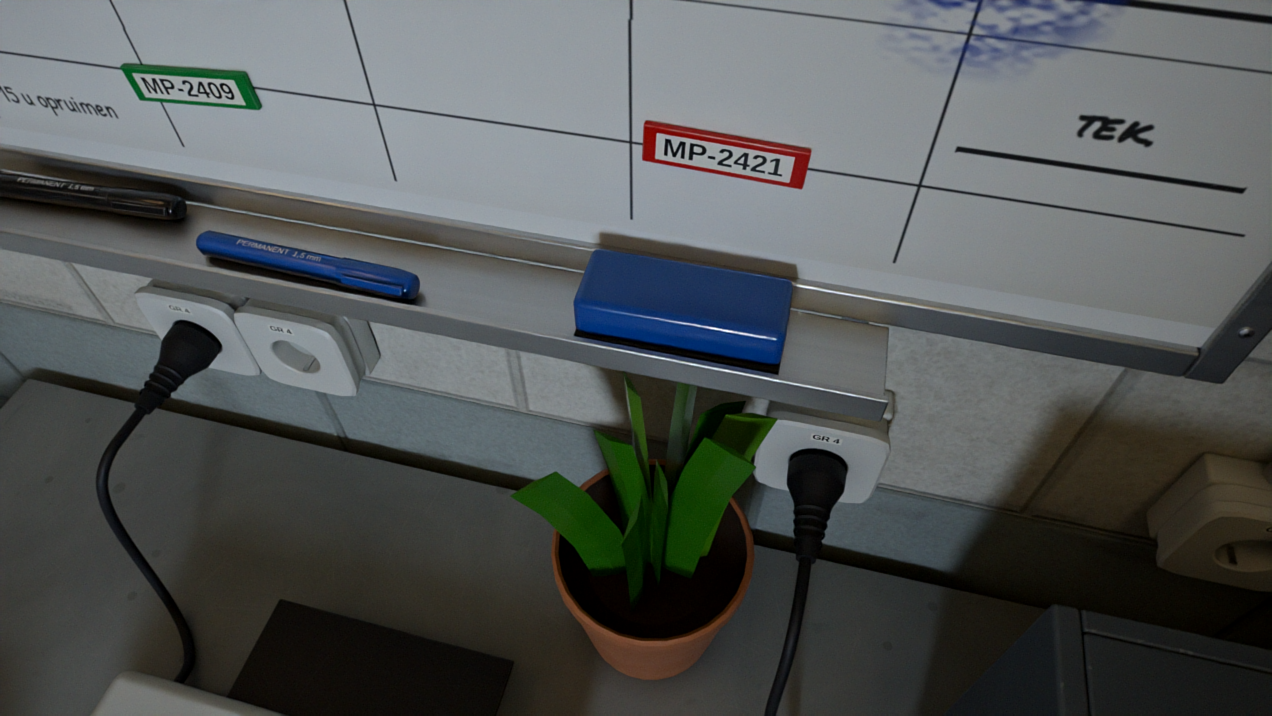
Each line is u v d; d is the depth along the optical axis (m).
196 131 0.471
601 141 0.404
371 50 0.397
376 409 0.736
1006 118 0.342
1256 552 0.522
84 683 0.636
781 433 0.534
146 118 0.474
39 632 0.663
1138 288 0.390
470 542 0.713
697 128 0.385
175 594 0.683
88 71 0.456
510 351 0.618
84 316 0.745
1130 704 0.363
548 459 0.726
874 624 0.663
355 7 0.381
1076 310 0.410
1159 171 0.342
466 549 0.708
